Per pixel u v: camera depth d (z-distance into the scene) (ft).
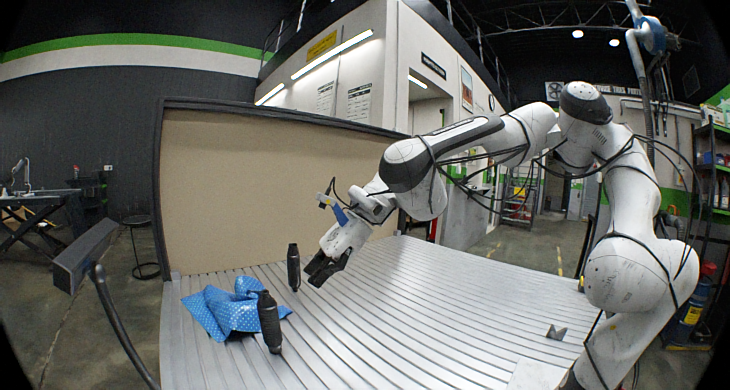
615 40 7.222
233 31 11.049
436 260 3.515
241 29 11.395
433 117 14.403
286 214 3.140
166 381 0.685
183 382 0.757
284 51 9.570
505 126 1.136
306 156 3.264
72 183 4.226
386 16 4.684
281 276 2.667
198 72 10.201
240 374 1.041
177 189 2.056
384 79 4.870
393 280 2.811
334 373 1.264
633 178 0.541
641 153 0.535
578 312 1.511
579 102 0.818
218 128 2.335
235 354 1.221
